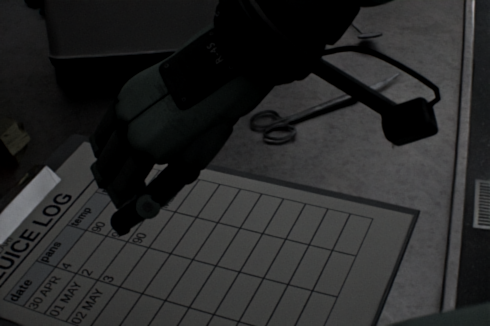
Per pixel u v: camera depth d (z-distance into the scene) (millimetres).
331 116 756
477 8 2983
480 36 2797
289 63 425
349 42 873
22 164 713
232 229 626
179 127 445
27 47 895
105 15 788
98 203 657
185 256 603
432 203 649
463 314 138
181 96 444
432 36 880
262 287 574
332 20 412
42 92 813
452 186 657
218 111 444
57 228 633
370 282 573
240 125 750
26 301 568
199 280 582
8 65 864
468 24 886
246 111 453
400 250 600
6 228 629
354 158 702
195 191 666
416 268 589
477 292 1798
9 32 930
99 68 815
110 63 812
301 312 553
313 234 618
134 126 452
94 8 784
